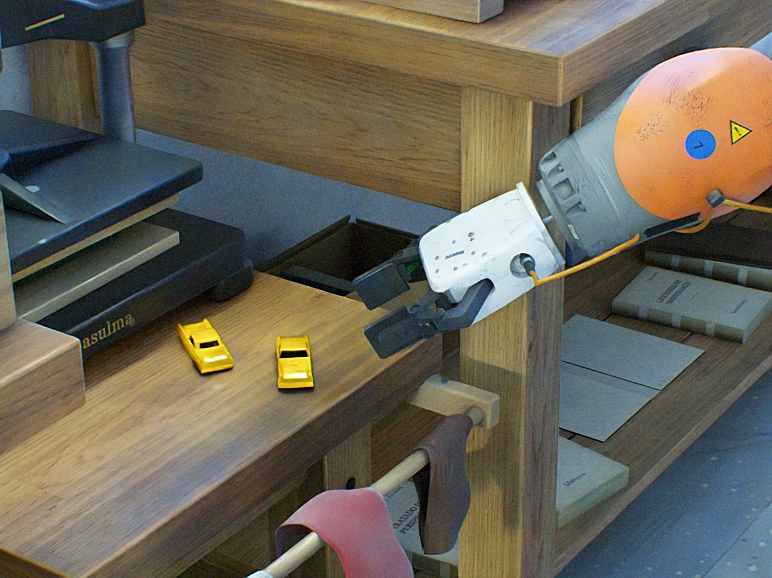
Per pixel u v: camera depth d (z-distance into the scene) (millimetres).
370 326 1416
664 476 2477
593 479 2036
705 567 2280
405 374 1511
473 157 1528
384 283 1495
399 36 1475
